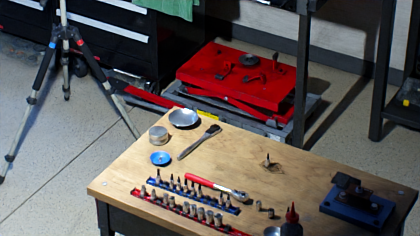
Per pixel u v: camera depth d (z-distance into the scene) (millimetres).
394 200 2685
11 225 3889
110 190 2735
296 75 4029
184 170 2813
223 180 2769
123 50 4575
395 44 4686
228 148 2907
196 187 2742
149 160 2858
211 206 2666
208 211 2592
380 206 2621
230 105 4644
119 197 2707
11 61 5045
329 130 4449
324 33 4889
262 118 4291
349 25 4784
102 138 4413
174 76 4889
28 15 4846
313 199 2690
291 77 4368
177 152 2892
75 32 4027
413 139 4382
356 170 2805
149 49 4475
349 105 4633
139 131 4459
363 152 4296
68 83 4559
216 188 2719
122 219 2769
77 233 3839
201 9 4739
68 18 4653
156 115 4575
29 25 4867
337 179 2643
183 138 2956
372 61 4802
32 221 3908
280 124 4281
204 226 2594
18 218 3927
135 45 4515
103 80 4095
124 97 4531
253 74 4331
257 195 2707
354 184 2643
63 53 4271
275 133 4220
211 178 2778
